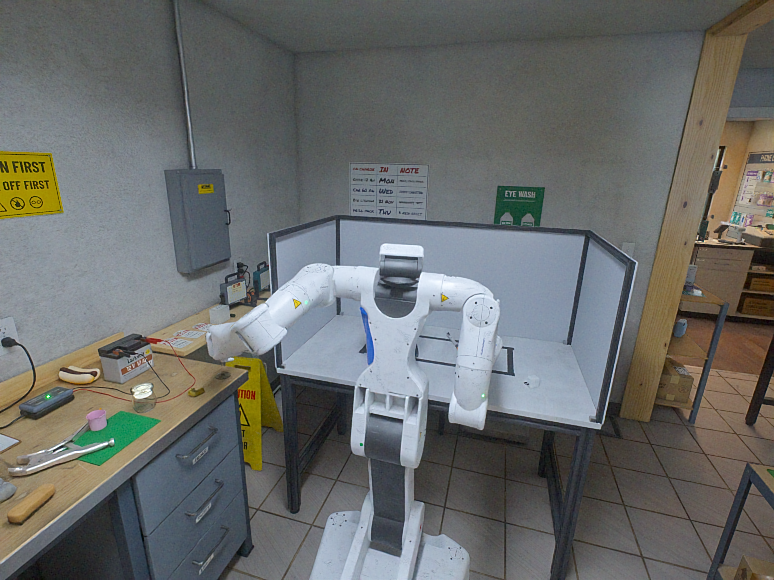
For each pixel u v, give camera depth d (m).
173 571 1.308
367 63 2.693
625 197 2.482
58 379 1.470
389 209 2.922
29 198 1.333
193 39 1.937
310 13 2.068
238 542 1.663
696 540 1.909
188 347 1.749
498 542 1.872
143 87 1.703
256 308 0.907
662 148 2.359
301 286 0.998
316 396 3.008
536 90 2.459
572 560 1.795
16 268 1.321
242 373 1.547
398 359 1.100
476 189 2.717
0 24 1.214
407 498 1.261
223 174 2.098
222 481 1.461
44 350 1.432
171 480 1.256
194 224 1.934
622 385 2.800
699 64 2.193
